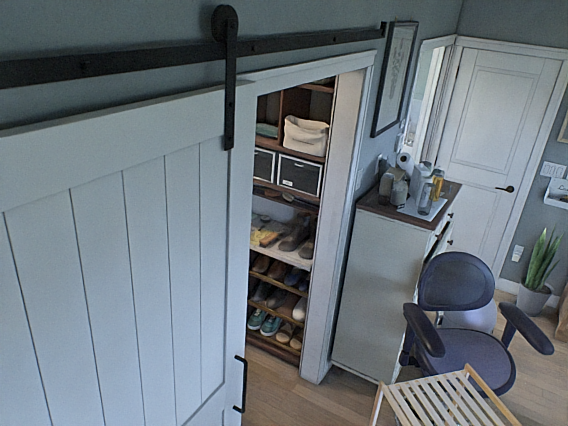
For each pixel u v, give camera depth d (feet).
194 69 3.547
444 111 12.673
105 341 3.322
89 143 2.657
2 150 2.224
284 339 10.214
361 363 9.580
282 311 9.964
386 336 9.001
